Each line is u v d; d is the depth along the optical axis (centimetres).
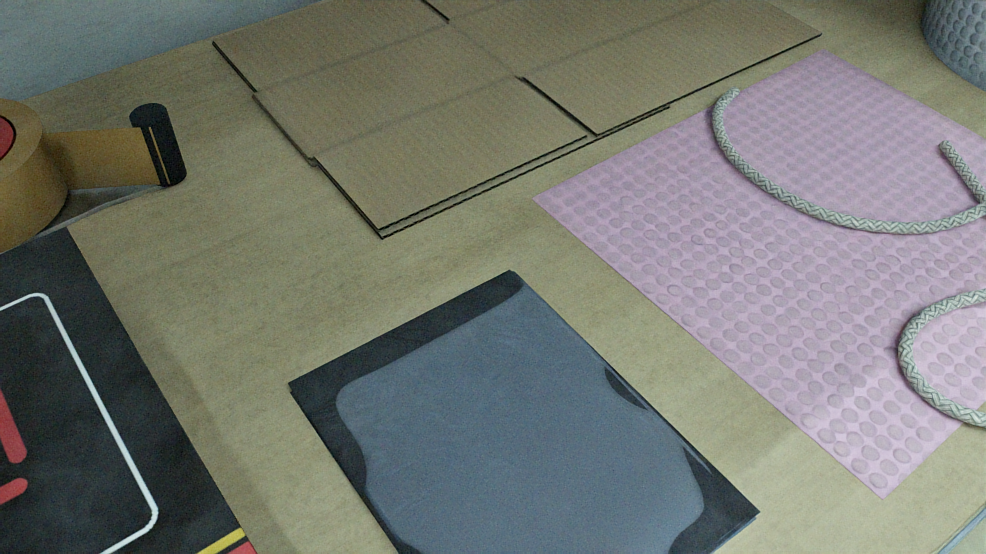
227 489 41.2
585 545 39.0
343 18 70.6
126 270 51.3
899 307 49.7
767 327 48.8
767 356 47.1
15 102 54.2
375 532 39.8
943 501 41.2
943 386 45.9
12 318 39.2
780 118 62.6
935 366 47.0
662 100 63.0
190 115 62.2
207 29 72.5
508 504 40.4
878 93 65.1
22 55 64.3
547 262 52.2
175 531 32.1
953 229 54.5
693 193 56.9
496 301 49.4
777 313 49.3
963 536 41.5
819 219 55.1
